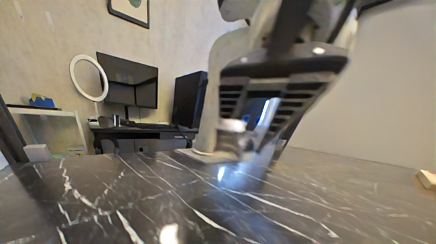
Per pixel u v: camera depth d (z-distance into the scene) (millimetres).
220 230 175
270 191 287
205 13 1314
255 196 262
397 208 262
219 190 273
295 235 177
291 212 223
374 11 582
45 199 205
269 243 162
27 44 919
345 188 332
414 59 536
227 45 326
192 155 471
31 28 895
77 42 1020
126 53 1185
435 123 529
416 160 575
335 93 718
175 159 443
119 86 1139
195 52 1448
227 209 217
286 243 164
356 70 650
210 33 1424
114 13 1022
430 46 507
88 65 1110
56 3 892
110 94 1137
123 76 1118
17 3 826
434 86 516
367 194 310
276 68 139
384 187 358
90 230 159
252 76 154
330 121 753
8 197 203
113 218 180
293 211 226
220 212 209
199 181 305
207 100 406
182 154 508
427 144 550
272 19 144
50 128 1196
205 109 420
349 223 209
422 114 545
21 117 1078
